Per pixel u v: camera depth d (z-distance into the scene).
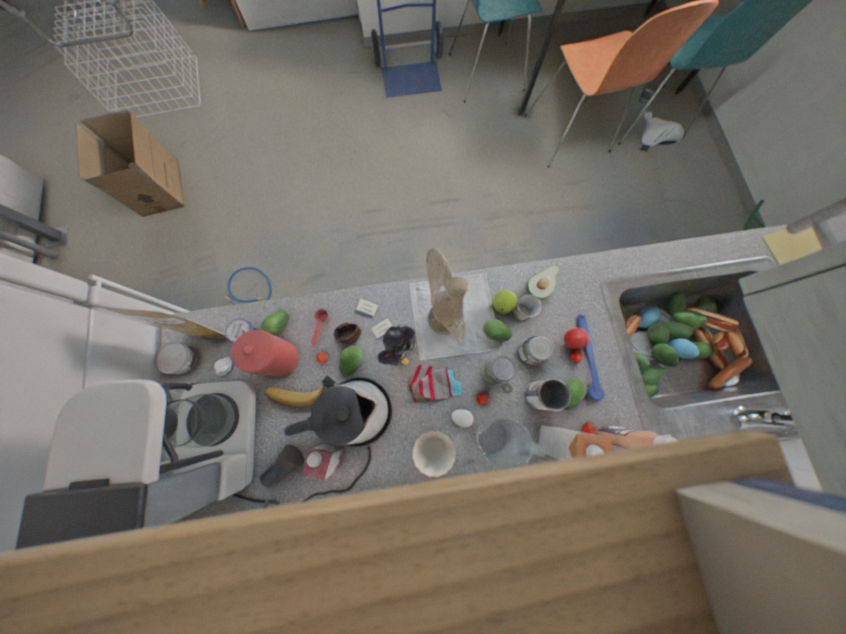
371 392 0.714
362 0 2.034
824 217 0.281
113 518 0.471
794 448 0.732
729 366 0.980
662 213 1.975
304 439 0.814
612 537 0.164
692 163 2.056
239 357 0.715
